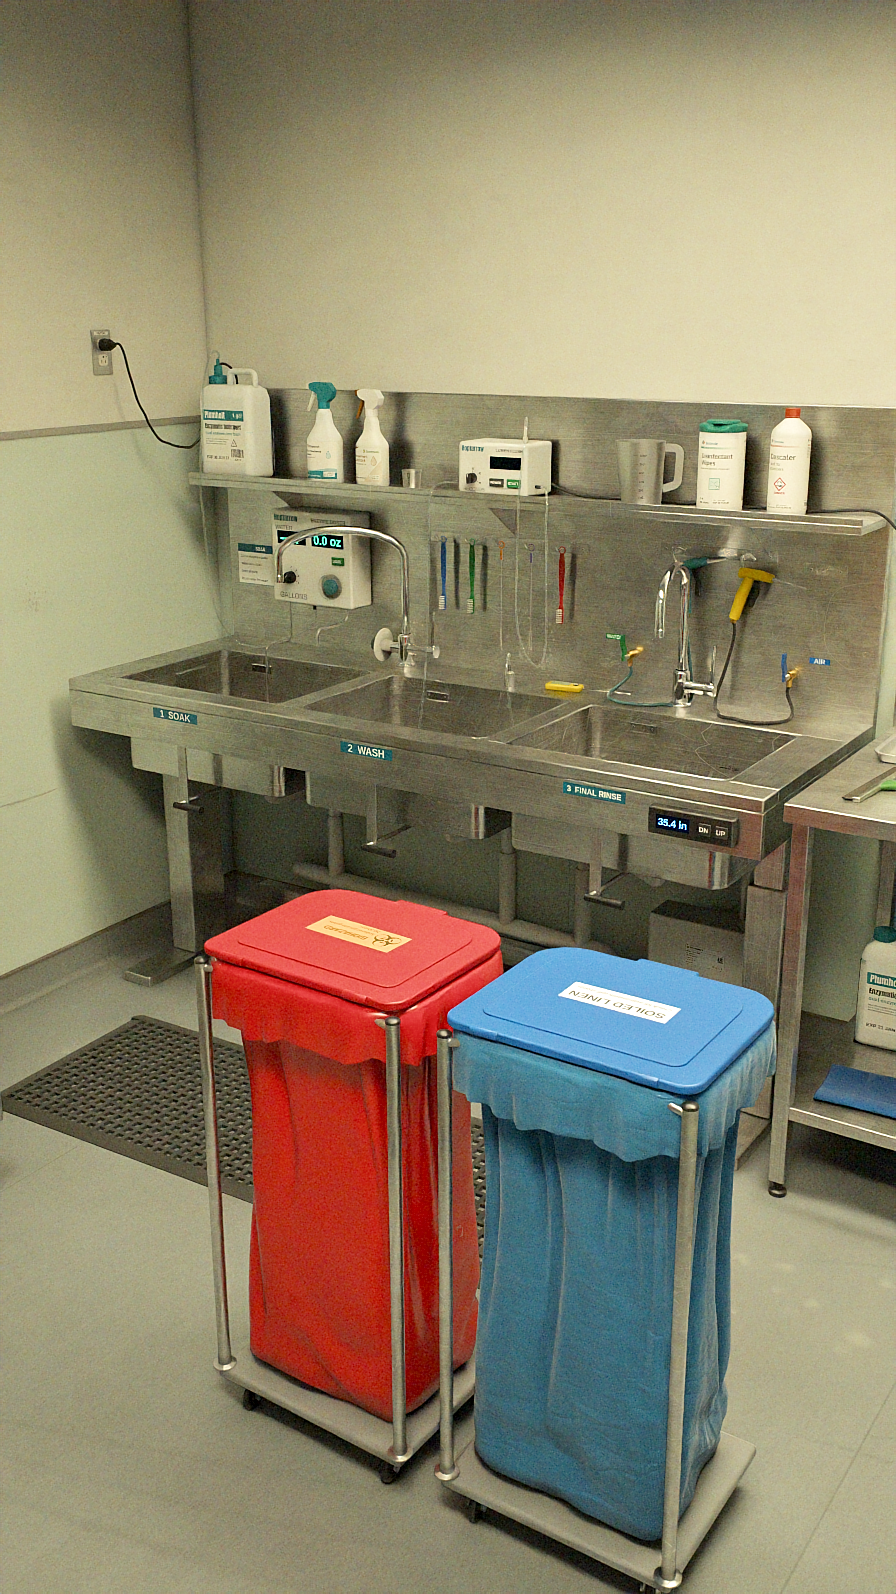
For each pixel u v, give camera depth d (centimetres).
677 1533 227.2
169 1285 299.3
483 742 341.8
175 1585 229.6
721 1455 242.5
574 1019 213.2
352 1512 243.0
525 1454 232.7
